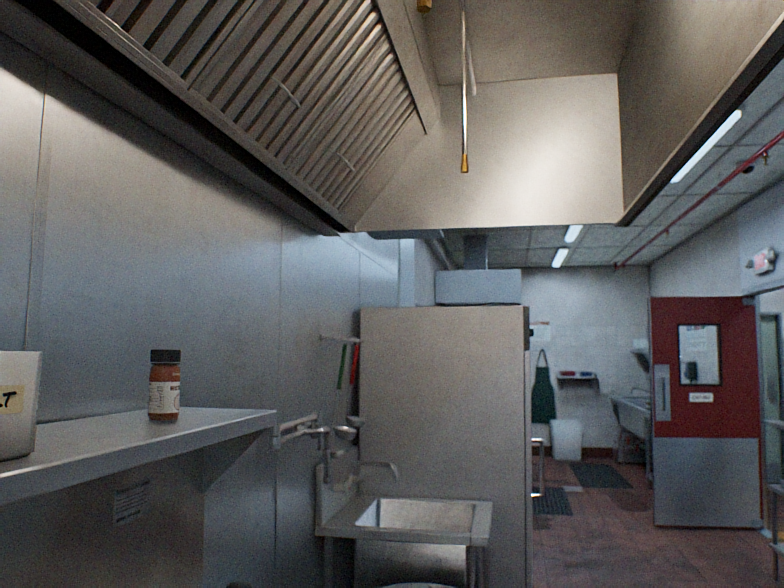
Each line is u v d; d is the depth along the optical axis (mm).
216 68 1110
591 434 8693
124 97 1037
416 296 5129
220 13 1025
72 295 960
